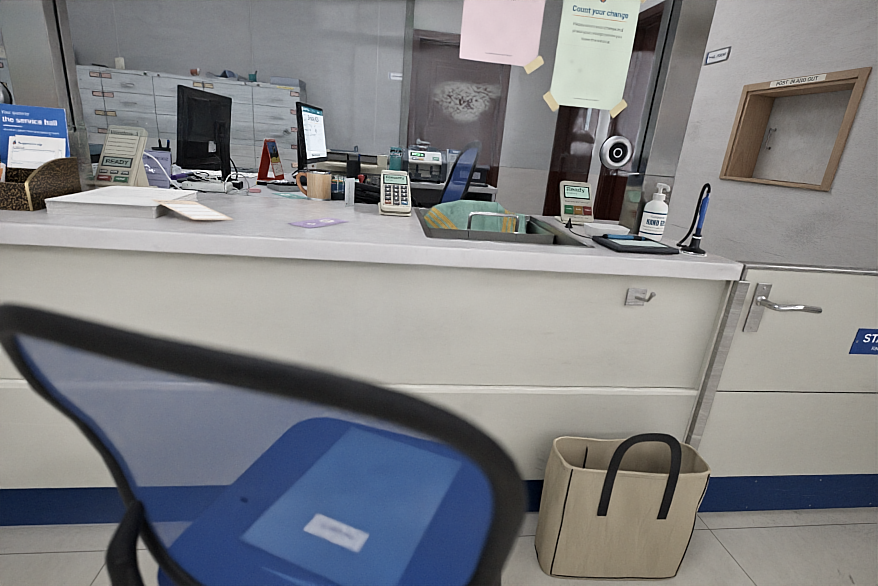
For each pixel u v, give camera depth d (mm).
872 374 1247
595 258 1022
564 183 1498
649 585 1130
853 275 1135
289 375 258
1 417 989
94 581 1020
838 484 1372
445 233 1280
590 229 1257
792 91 2176
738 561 1221
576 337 1112
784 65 2179
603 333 1118
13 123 1064
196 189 1593
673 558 1118
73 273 922
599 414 1180
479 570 412
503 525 341
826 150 2118
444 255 977
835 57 1932
